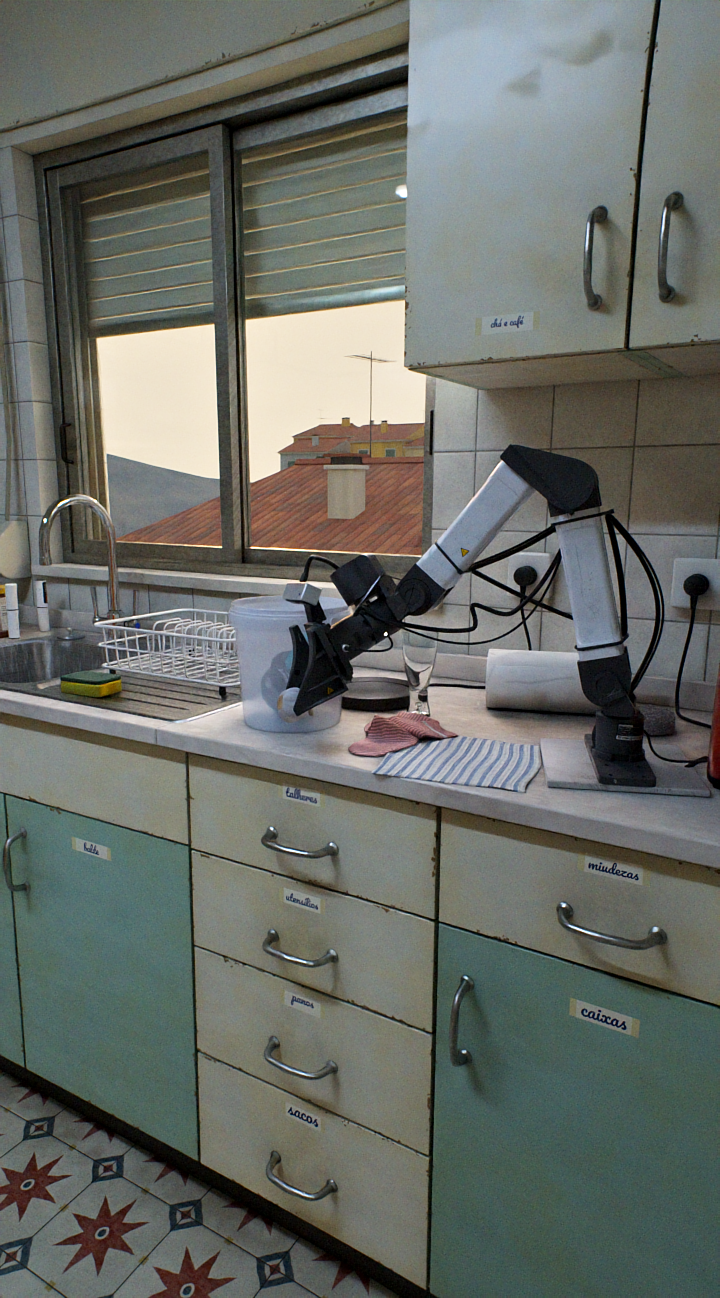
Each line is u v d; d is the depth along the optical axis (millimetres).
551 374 1383
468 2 1184
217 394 2010
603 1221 1084
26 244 2185
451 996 1148
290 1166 1369
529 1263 1155
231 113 1849
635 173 1107
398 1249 1276
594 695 1111
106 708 1447
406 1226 1260
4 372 2246
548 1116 1100
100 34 1901
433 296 1280
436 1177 1215
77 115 1998
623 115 1105
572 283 1171
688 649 1480
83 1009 1591
